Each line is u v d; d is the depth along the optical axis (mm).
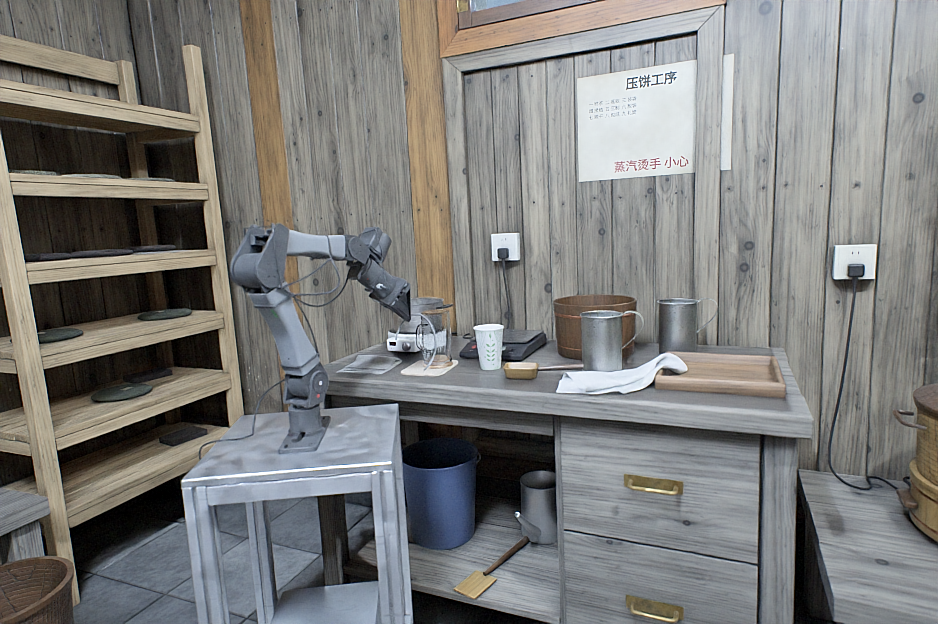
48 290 2133
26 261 1755
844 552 1224
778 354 1519
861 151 1479
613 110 1698
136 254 2080
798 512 1653
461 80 1856
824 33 1471
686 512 1208
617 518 1271
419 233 2026
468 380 1417
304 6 2065
